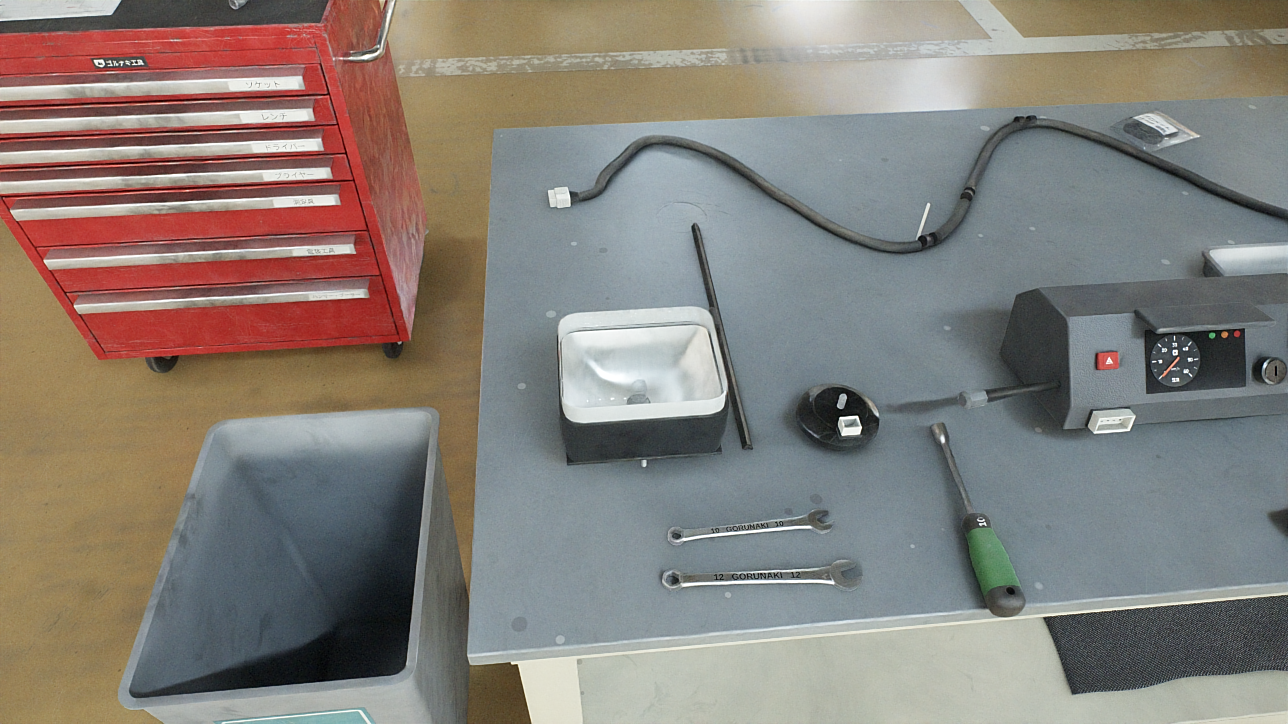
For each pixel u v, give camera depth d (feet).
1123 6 11.319
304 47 4.398
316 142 4.687
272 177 4.821
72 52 4.298
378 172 5.359
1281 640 4.120
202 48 4.348
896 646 4.098
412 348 6.597
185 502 3.400
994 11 11.155
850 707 3.886
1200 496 2.799
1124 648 4.084
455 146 8.688
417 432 3.842
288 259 5.401
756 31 10.673
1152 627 4.163
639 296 3.485
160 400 6.190
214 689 3.452
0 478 5.683
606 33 10.594
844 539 2.669
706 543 2.654
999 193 4.037
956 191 4.046
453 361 6.500
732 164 4.135
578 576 2.568
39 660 4.792
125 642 4.873
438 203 7.974
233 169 4.789
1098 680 3.971
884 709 3.881
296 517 4.203
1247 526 2.717
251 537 3.930
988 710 3.882
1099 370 2.805
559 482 2.816
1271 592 2.611
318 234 5.282
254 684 3.823
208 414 6.099
